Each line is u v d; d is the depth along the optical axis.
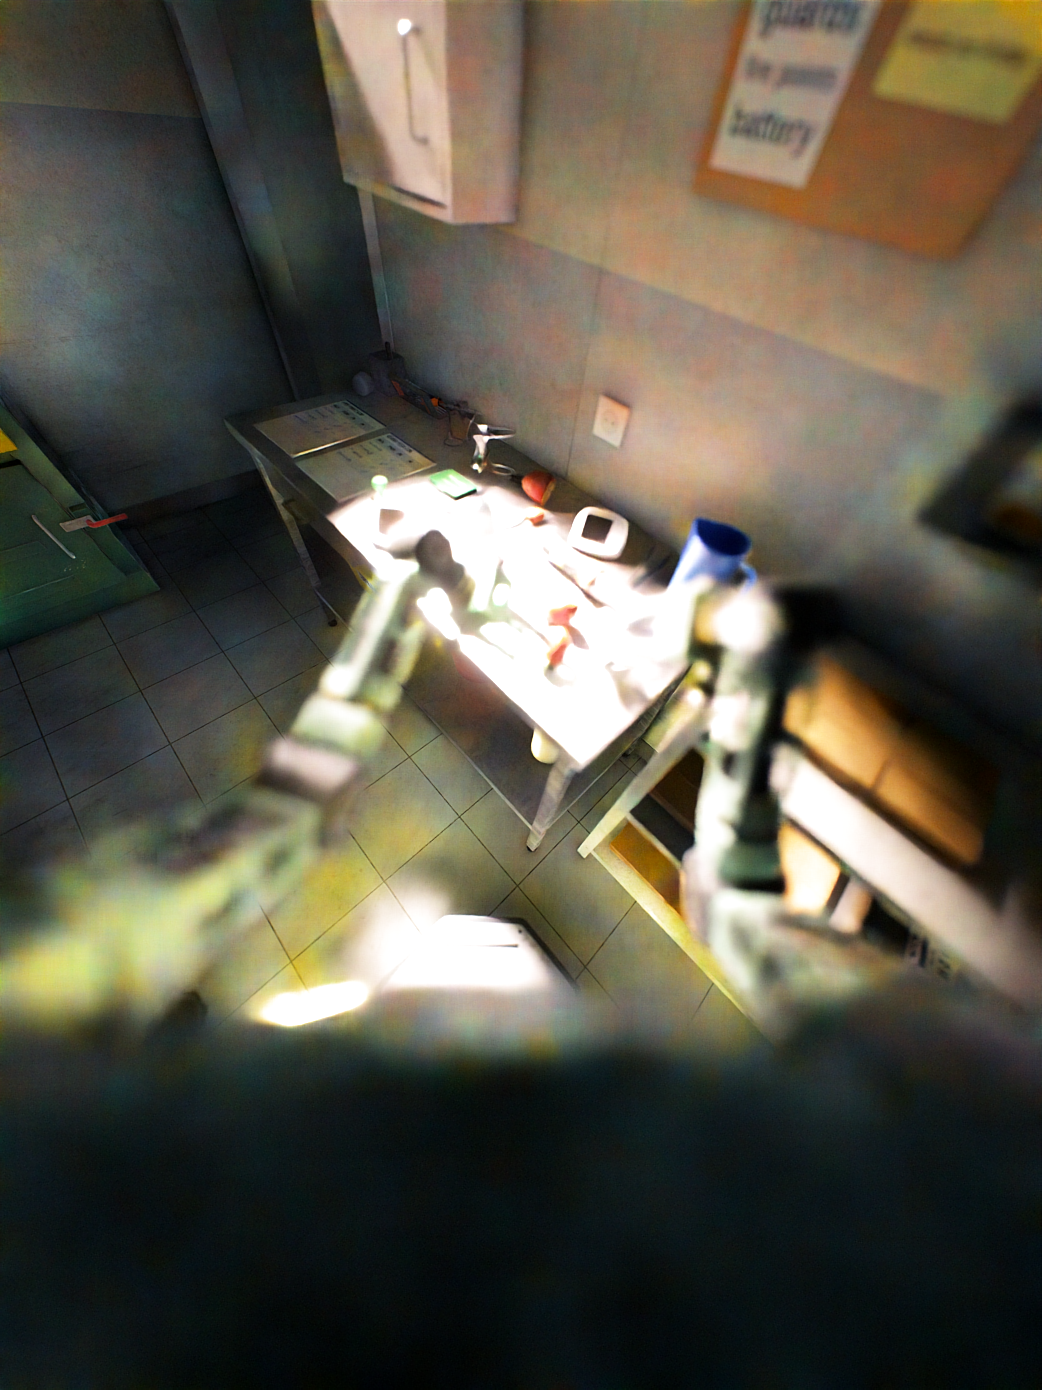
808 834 0.607
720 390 0.784
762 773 0.398
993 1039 0.157
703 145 0.617
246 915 0.306
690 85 0.605
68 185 1.402
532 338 1.012
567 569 0.914
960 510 0.357
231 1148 0.071
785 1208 0.074
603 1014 0.088
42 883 0.217
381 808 1.440
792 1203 0.074
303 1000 0.092
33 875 1.228
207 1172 0.069
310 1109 0.075
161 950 0.227
